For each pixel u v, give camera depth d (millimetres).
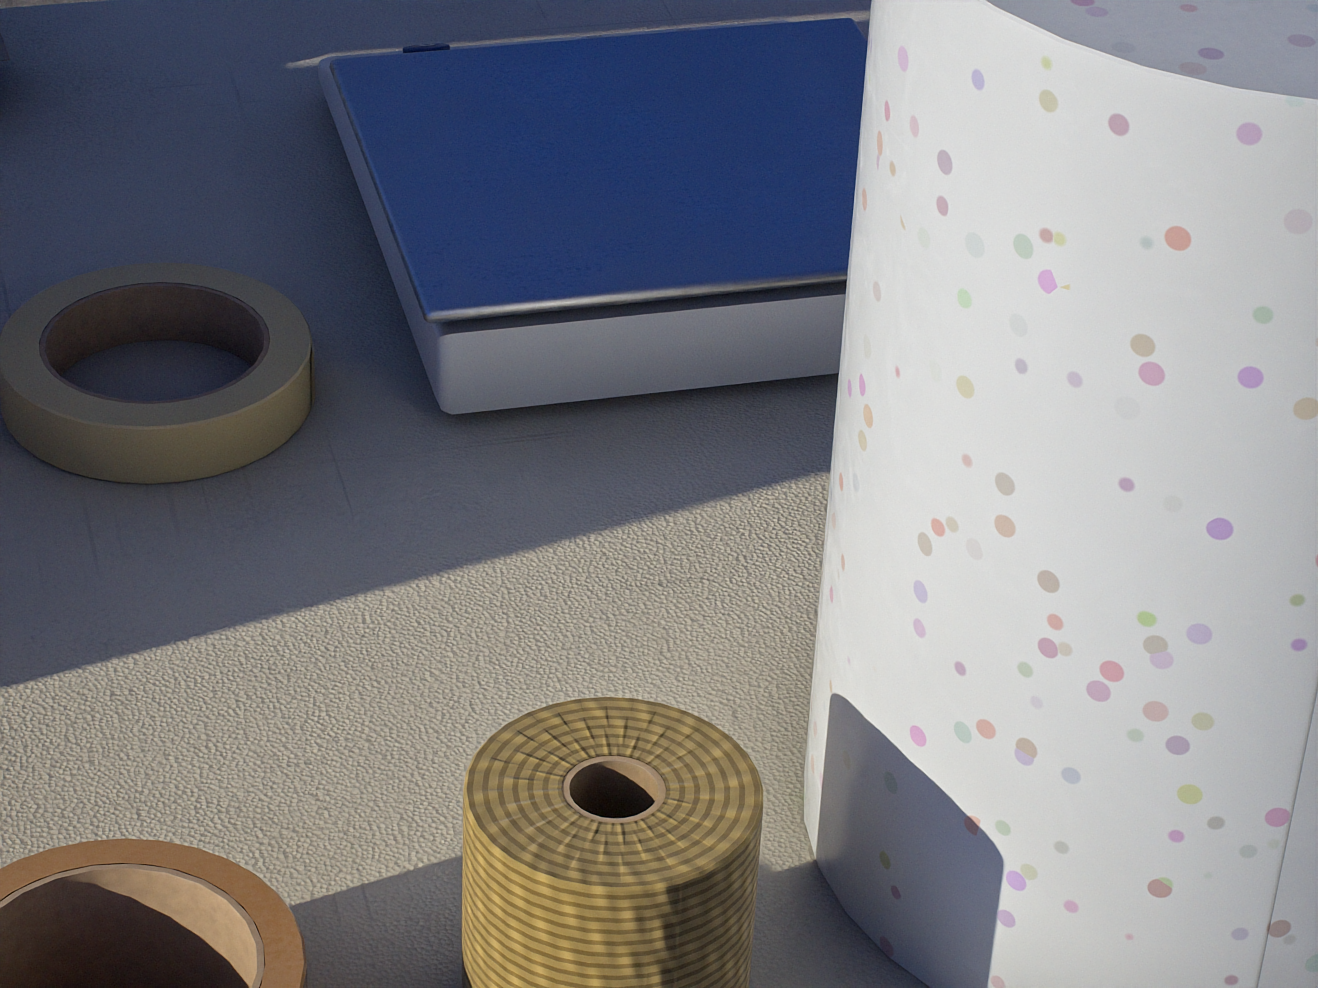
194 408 1112
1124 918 872
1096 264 770
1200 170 744
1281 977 879
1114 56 741
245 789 983
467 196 1190
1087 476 801
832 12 1441
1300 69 739
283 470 1126
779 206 1193
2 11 1409
